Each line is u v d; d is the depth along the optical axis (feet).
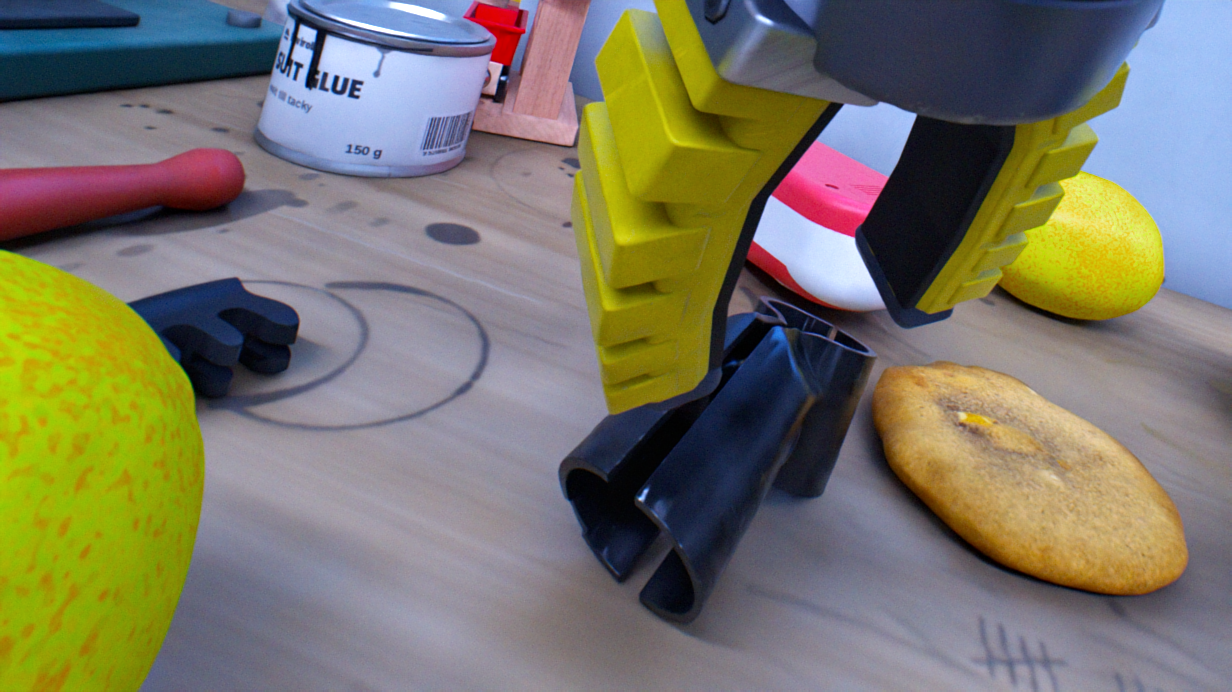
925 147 0.414
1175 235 1.517
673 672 0.424
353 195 0.890
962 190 0.386
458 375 0.623
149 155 0.843
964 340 0.981
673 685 0.416
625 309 0.299
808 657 0.458
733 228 0.297
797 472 0.551
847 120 1.616
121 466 0.240
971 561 0.580
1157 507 0.650
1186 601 0.605
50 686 0.209
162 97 1.013
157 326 0.516
